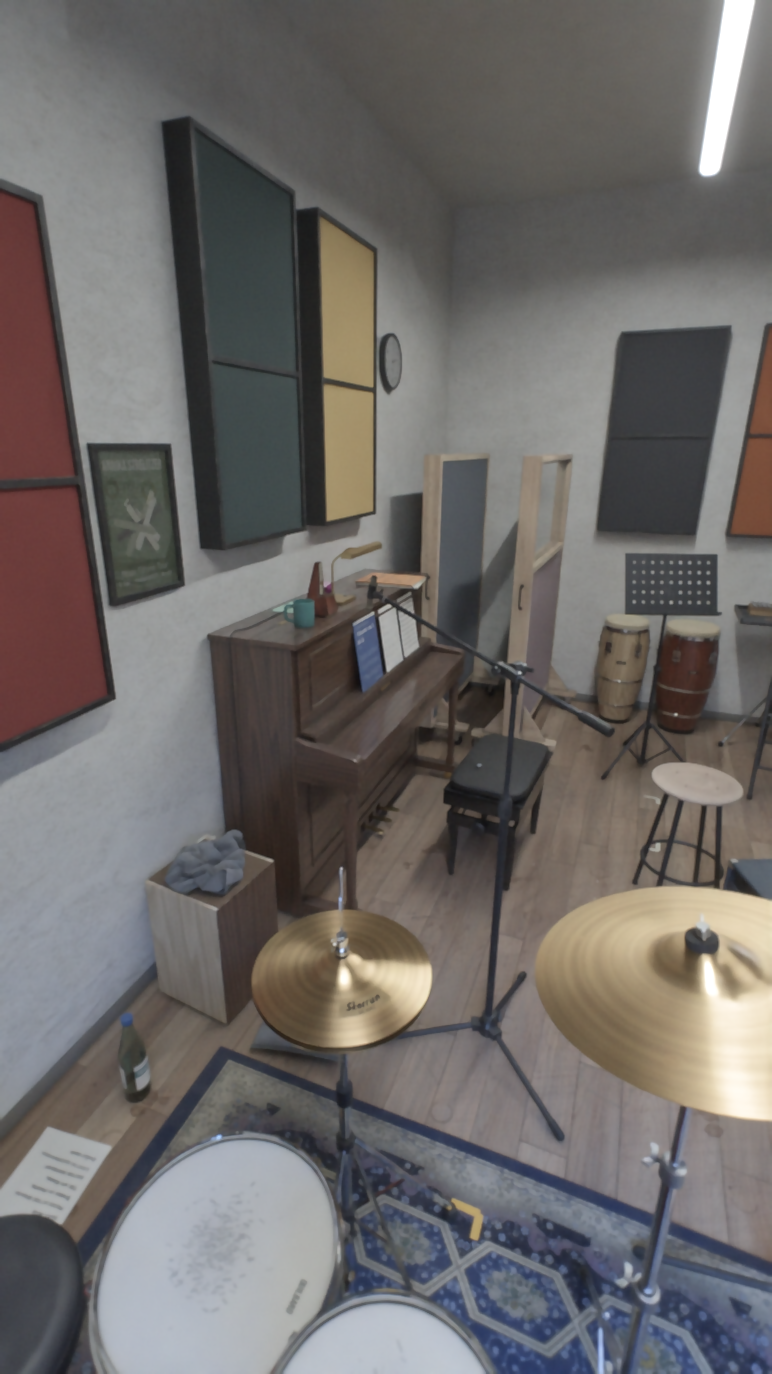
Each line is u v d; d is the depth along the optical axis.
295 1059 2.095
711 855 2.771
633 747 4.272
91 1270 1.561
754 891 2.256
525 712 3.992
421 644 3.497
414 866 3.053
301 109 2.549
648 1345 1.438
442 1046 2.142
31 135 1.546
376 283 3.140
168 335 2.042
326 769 2.391
